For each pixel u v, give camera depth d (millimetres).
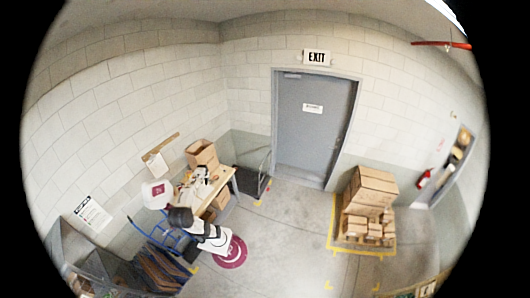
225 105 2432
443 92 568
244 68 1941
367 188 1469
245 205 2384
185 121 1706
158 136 1371
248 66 1897
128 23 619
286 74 1833
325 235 1744
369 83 1262
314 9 1077
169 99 1400
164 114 1388
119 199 945
